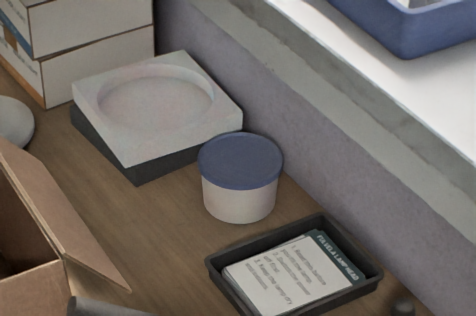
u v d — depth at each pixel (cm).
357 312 135.3
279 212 148.5
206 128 152.2
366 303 136.4
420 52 85.7
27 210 119.4
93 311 110.2
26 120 160.3
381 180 133.9
